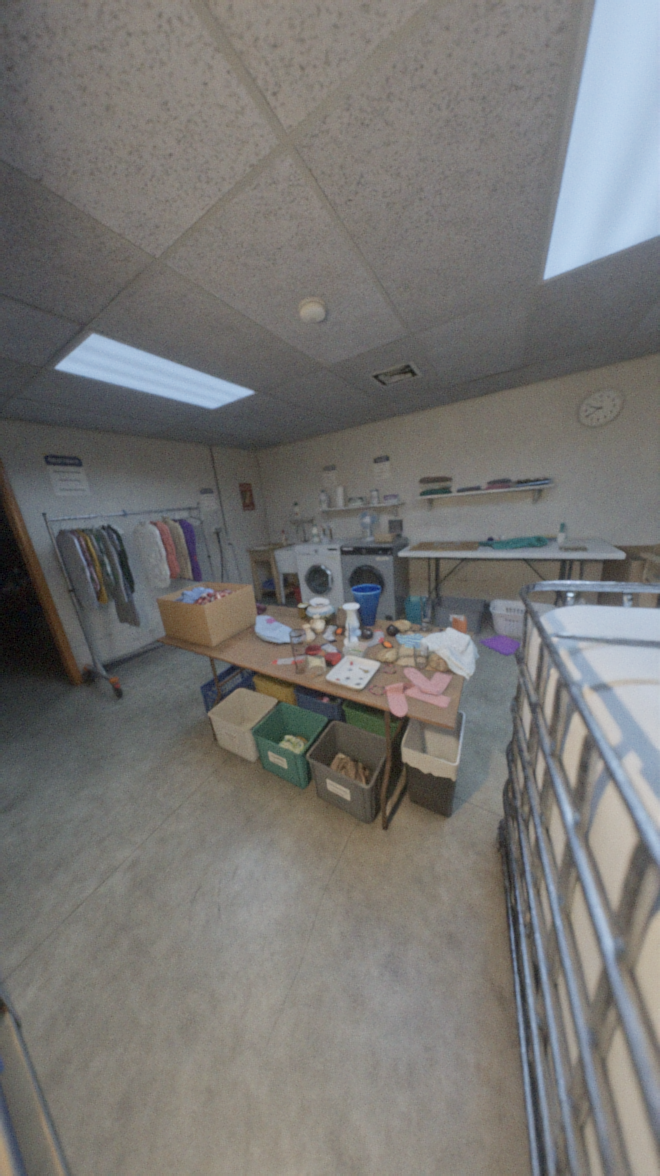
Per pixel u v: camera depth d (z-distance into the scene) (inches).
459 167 33.79
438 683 46.65
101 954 42.10
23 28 21.45
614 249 48.92
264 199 35.12
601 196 39.31
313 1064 32.24
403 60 25.00
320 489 171.36
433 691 44.03
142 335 58.64
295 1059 32.64
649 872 12.16
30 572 101.73
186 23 21.99
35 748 83.24
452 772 50.48
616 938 14.36
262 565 198.65
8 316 50.16
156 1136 29.32
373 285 51.28
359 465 155.30
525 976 28.72
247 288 49.00
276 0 21.40
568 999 17.81
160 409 99.45
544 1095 23.02
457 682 46.83
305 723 72.89
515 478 122.45
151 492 133.42
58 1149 27.60
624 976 13.30
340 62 24.75
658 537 105.78
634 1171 13.41
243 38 22.98
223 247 40.95
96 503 115.65
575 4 22.86
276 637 66.25
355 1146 27.95
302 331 62.85
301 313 54.53
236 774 68.59
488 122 29.88
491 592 139.46
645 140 33.14
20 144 27.87
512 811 43.07
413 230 41.30
